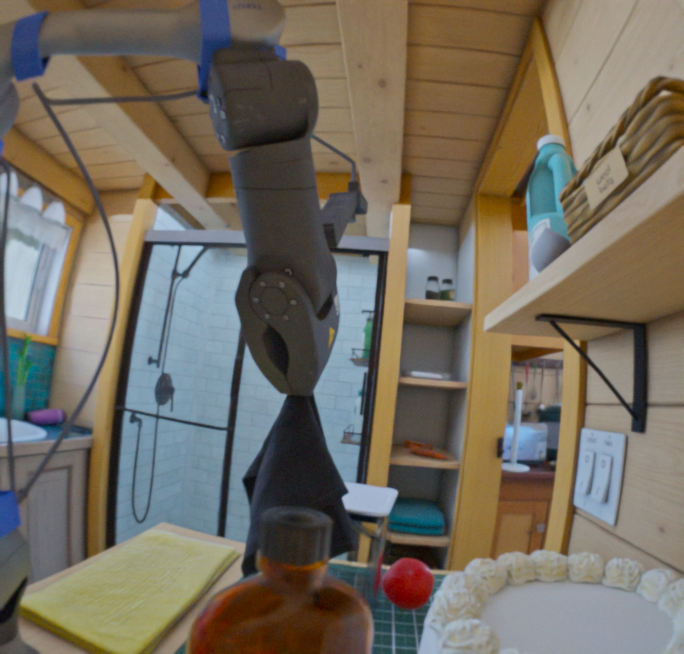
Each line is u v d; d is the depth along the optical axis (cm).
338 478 33.5
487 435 123.8
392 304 137.6
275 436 34.6
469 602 19.6
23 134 125.3
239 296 30.3
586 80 50.9
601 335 47.6
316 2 74.5
